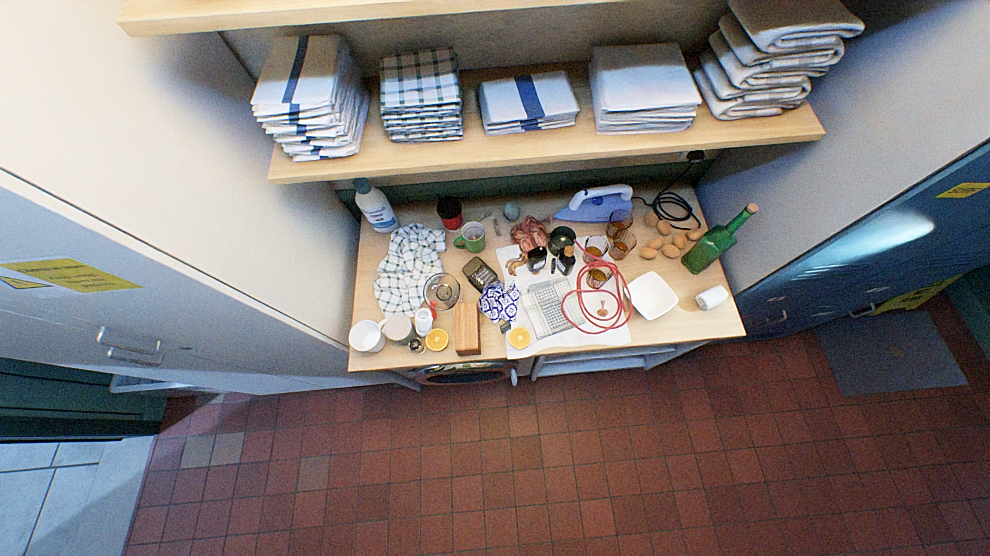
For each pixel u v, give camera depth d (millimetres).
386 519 1729
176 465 1837
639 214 1328
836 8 656
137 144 553
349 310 1263
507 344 1143
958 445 1810
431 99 704
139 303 712
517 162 791
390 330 1073
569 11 794
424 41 826
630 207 1261
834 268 1014
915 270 1094
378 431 1884
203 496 1781
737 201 1157
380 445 1856
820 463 1790
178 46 644
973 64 574
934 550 1643
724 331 1148
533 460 1816
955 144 605
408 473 1803
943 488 1738
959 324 2057
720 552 1655
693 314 1172
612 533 1689
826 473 1774
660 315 1173
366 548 1682
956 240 904
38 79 437
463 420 1897
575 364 1953
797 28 638
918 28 641
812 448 1817
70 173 461
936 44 618
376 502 1756
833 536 1670
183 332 892
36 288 618
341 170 775
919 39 641
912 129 664
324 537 1703
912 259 1003
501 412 1910
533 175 1285
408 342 1130
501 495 1758
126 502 1773
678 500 1737
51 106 447
